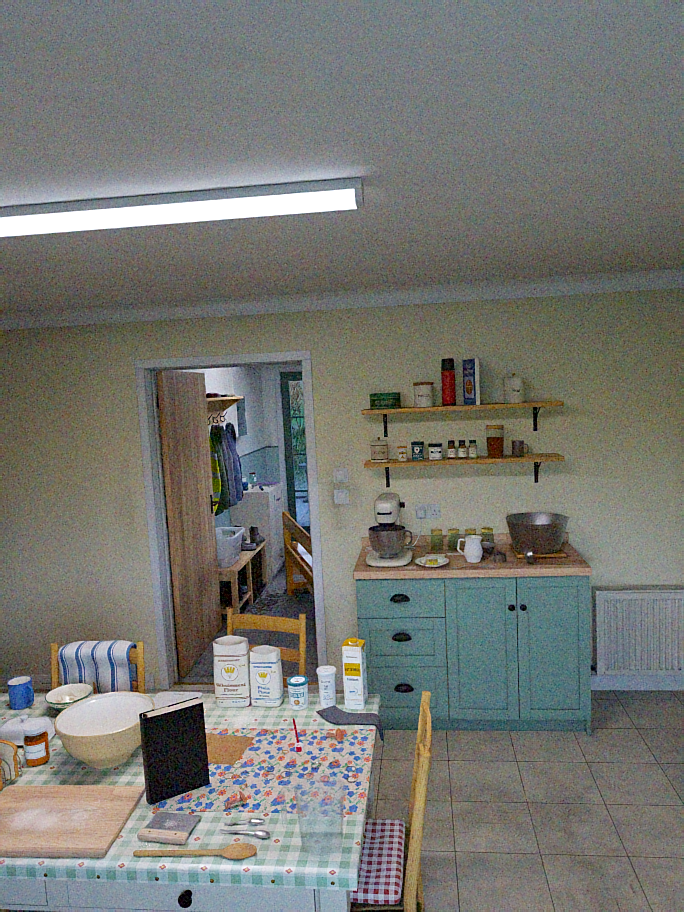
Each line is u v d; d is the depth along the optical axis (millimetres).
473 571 3444
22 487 4283
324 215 2171
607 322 3795
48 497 4271
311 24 1033
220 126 1409
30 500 4286
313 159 1638
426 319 3901
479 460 3747
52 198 1850
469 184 1909
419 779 1750
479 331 3876
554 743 3453
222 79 1199
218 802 1818
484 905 2409
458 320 3882
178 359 4070
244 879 1558
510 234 2590
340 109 1353
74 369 4161
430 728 1927
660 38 1129
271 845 1638
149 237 2354
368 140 1530
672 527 3878
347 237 2504
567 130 1529
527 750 3400
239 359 4030
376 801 3043
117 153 1535
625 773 3164
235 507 6540
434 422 3959
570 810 2914
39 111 1294
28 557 4330
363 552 3918
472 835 2784
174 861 1599
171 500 4349
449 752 3417
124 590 4283
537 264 3300
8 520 4317
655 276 3711
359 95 1292
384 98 1311
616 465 3874
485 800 3012
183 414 4652
